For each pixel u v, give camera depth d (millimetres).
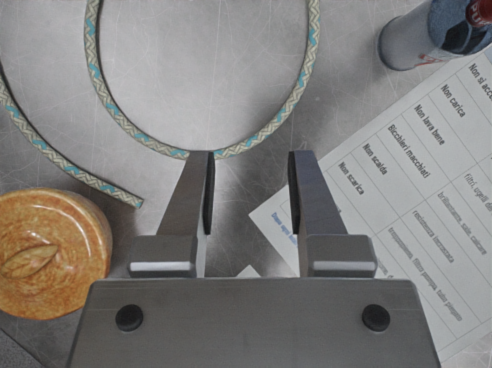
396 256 389
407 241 386
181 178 154
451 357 405
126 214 388
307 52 353
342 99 366
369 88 364
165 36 360
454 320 398
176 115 371
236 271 395
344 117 369
